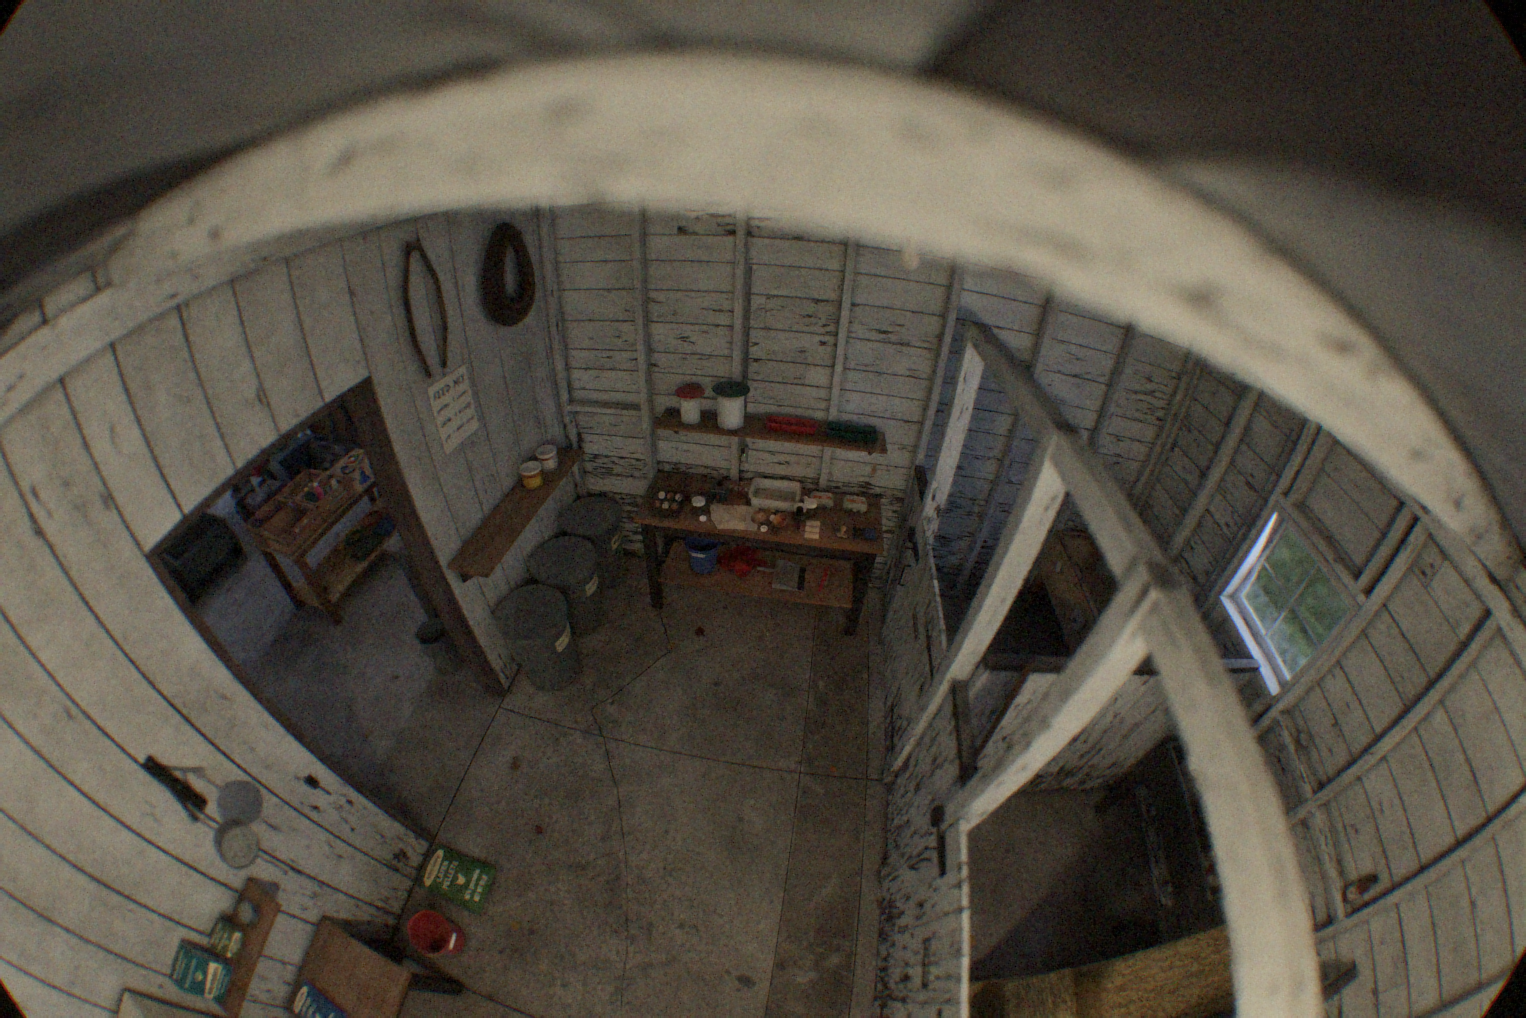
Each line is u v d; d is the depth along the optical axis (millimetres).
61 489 384
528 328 2710
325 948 994
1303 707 1251
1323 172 94
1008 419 2935
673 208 2498
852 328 2782
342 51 163
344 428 5135
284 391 1178
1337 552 1205
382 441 1719
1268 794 371
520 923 1752
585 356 3137
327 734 2361
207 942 508
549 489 2816
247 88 146
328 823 1318
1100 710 1844
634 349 3063
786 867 2149
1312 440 1385
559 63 291
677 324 2926
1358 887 496
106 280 413
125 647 583
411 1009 1200
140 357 597
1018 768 1139
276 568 2914
